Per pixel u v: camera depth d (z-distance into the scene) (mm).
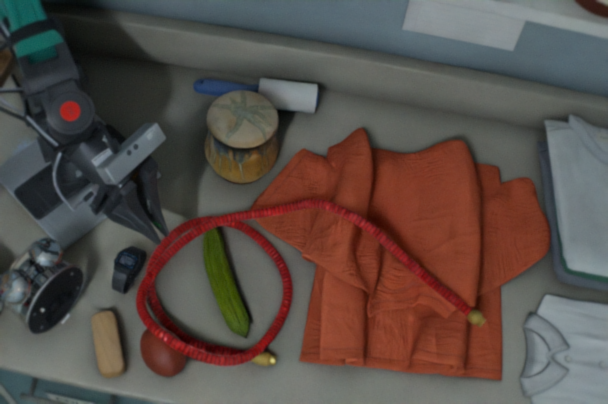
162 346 994
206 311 1091
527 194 1215
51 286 978
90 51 1335
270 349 1068
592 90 1264
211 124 1119
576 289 1159
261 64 1302
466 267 1093
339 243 1086
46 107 896
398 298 1118
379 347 1076
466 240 1118
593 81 1245
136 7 1270
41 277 969
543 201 1245
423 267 1119
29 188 1155
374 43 1262
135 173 913
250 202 1197
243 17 1256
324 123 1294
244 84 1326
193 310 1090
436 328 1063
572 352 1092
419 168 1217
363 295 1087
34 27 944
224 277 1084
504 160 1284
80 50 1336
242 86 1278
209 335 1072
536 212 1191
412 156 1241
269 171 1231
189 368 1043
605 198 1178
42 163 1194
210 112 1132
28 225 1141
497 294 1141
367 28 1235
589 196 1174
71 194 1160
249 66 1311
